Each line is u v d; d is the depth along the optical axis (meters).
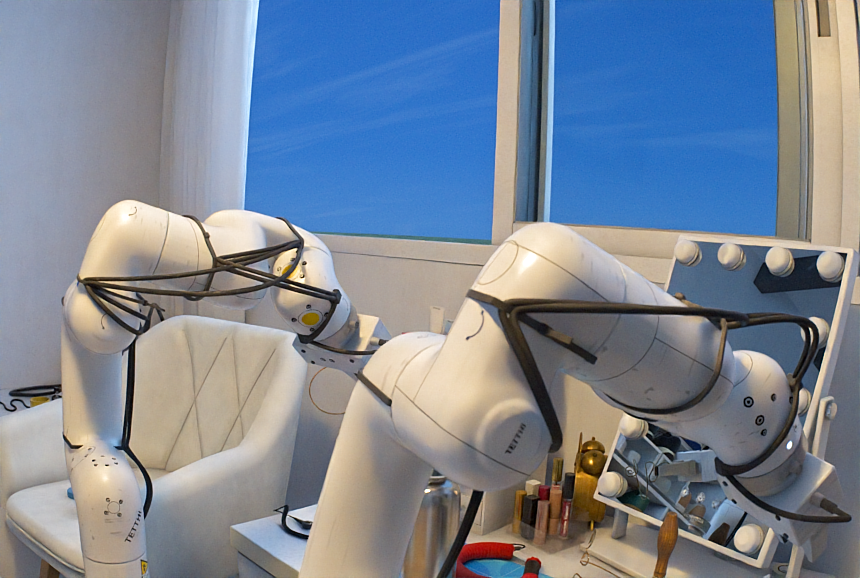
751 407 0.481
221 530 1.165
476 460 0.383
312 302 0.800
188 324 1.604
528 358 0.380
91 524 0.681
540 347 0.395
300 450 1.921
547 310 0.383
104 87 2.144
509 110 1.397
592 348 0.412
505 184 1.413
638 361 0.424
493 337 0.391
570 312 0.382
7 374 1.991
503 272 0.405
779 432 0.489
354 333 0.884
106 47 2.125
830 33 0.932
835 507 0.474
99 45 2.105
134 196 2.277
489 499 1.126
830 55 0.936
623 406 0.471
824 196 0.966
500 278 0.404
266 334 1.483
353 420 0.500
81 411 0.783
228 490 1.168
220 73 1.960
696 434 0.534
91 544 0.685
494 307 0.397
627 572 0.974
